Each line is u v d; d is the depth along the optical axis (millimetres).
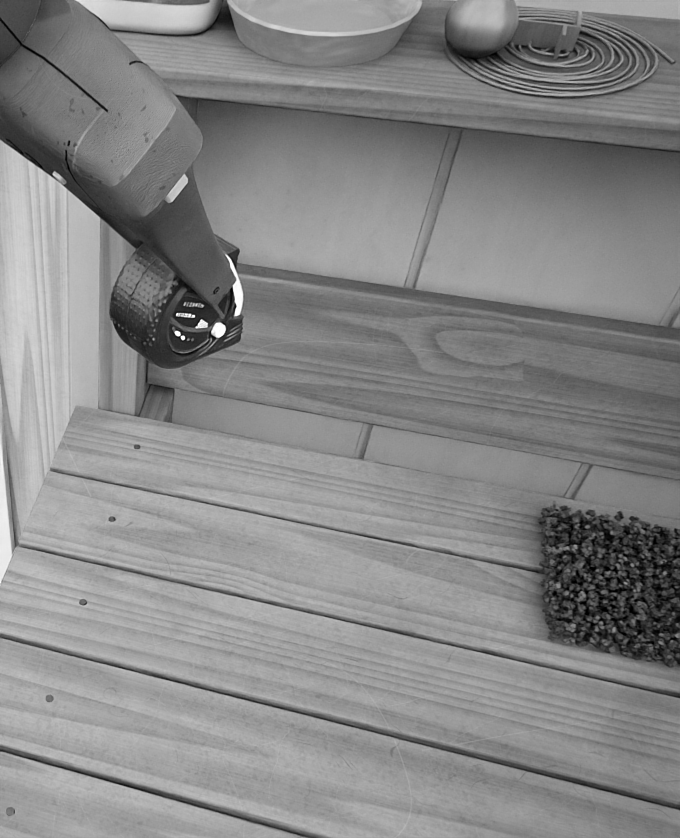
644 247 731
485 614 740
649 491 891
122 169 302
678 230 714
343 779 655
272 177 782
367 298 788
